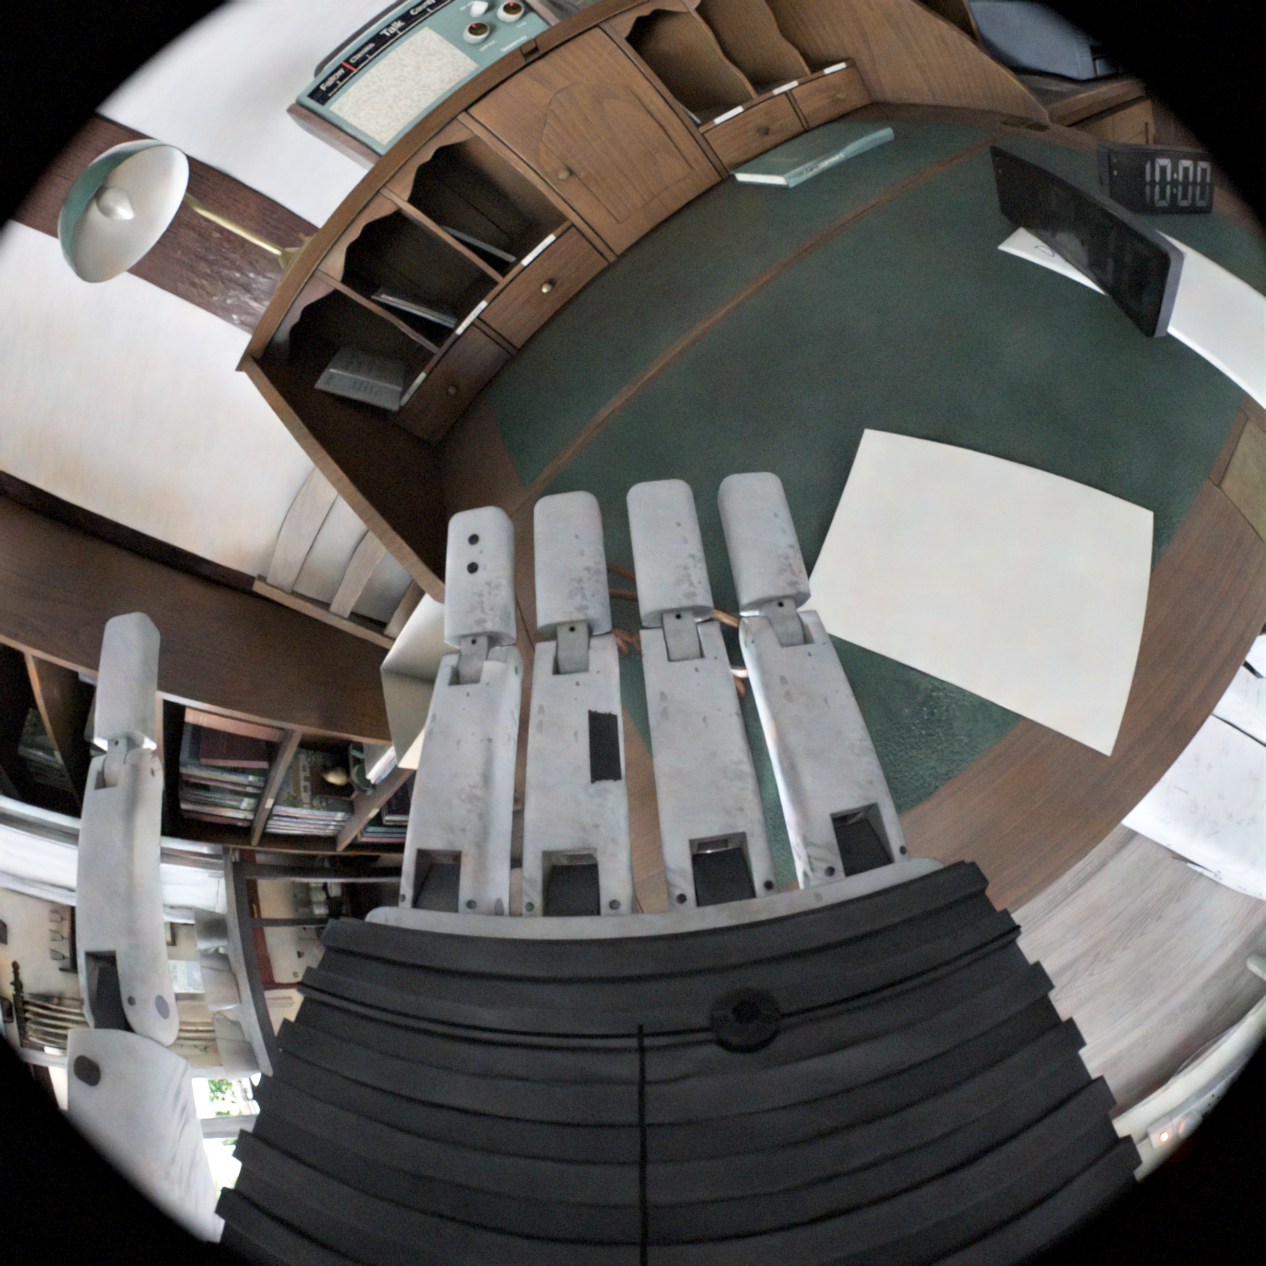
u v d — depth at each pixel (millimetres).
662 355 294
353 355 470
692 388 263
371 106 161
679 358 281
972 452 149
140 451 382
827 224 235
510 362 470
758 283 259
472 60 158
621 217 368
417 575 348
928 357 170
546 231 382
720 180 354
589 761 63
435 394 463
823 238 235
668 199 364
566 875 54
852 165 237
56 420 214
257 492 588
